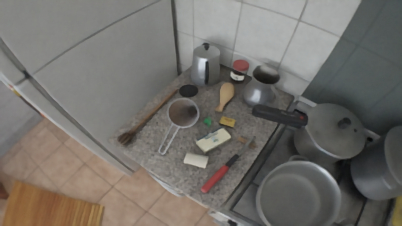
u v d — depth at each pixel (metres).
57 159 1.553
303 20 0.567
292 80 0.791
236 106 0.813
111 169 1.522
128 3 0.603
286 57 0.722
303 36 0.612
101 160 1.565
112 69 0.732
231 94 0.803
